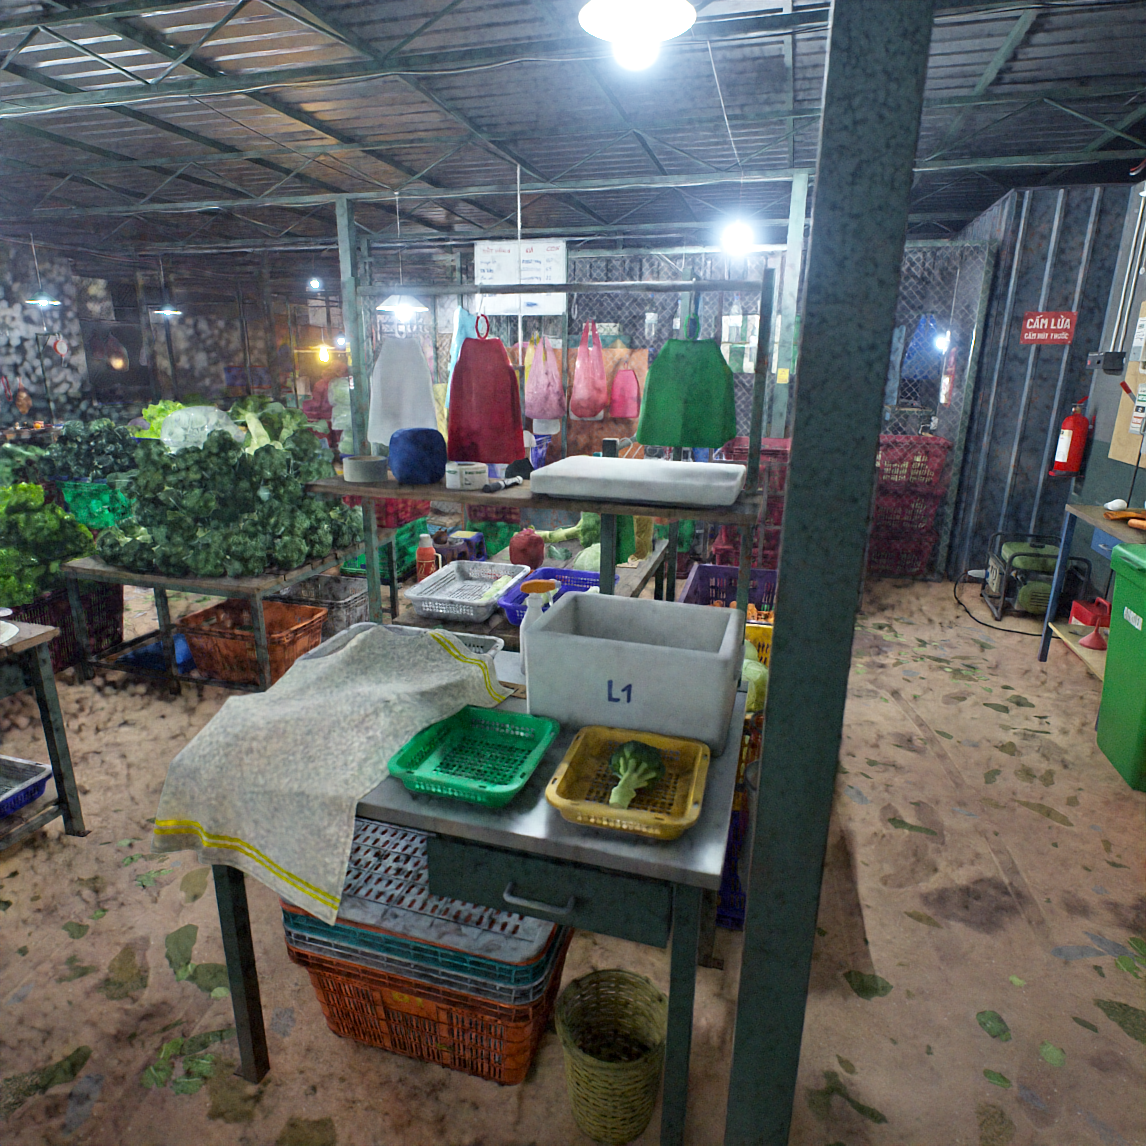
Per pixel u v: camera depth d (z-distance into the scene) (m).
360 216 8.809
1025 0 2.466
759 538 4.652
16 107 3.700
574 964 1.897
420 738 1.332
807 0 3.413
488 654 1.685
